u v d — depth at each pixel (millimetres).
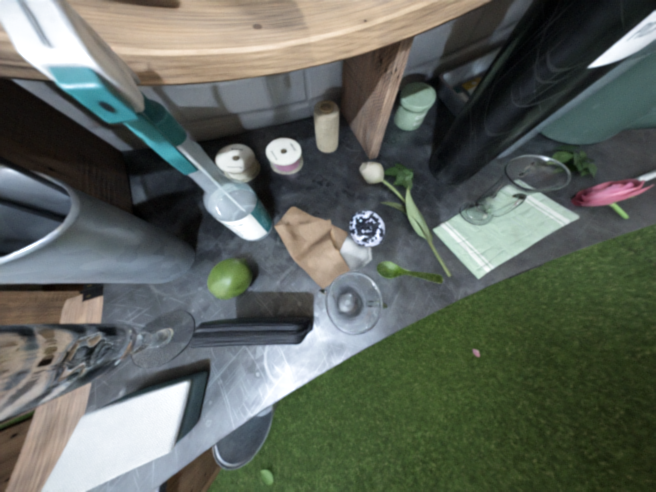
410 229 370
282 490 867
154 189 380
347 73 403
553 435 973
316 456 893
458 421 967
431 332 1101
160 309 300
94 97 114
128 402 233
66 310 503
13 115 293
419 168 431
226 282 262
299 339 206
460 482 895
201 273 322
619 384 1076
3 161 182
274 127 463
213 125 429
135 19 191
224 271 265
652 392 1069
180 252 300
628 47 228
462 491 896
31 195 228
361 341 291
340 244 348
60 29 118
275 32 206
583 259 1298
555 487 921
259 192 390
